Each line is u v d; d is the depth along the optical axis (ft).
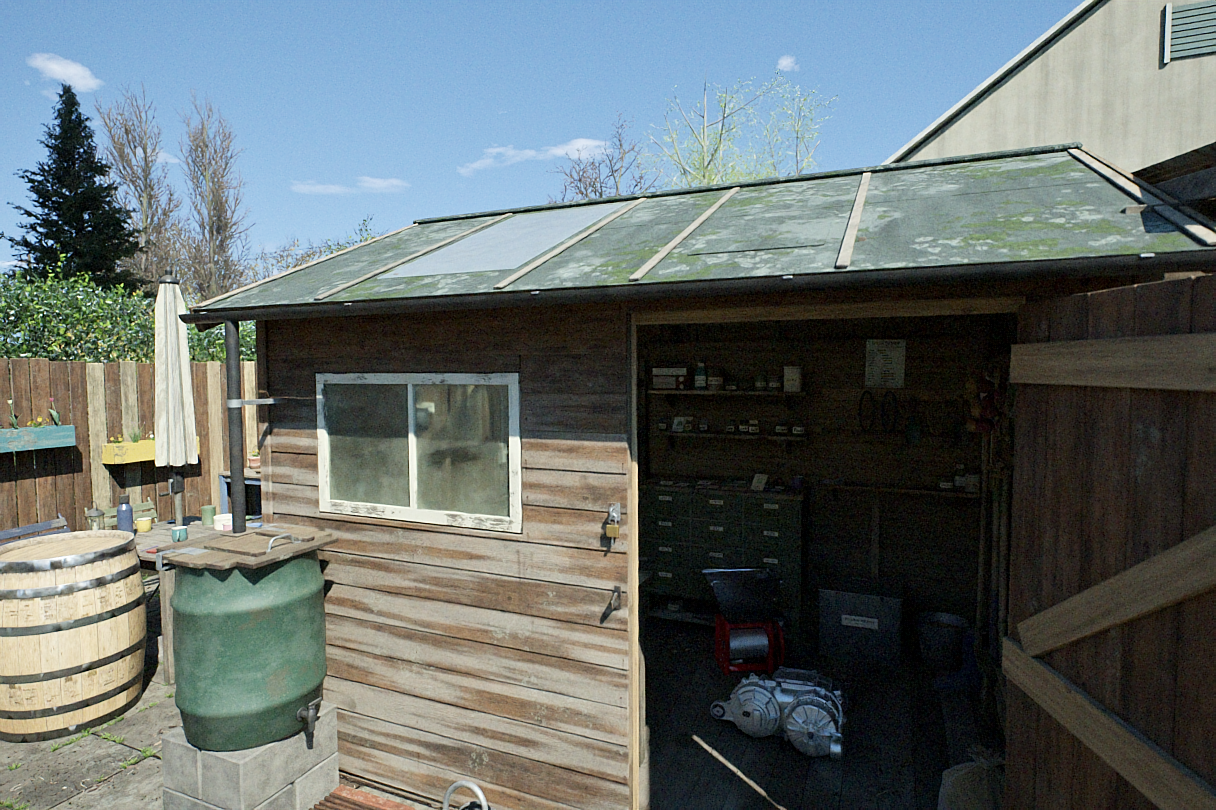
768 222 7.972
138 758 9.970
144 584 18.030
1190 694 3.981
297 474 9.531
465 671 8.521
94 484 17.383
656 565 14.716
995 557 10.103
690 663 13.041
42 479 16.317
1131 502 4.461
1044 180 7.609
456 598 8.519
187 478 19.661
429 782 8.860
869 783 9.273
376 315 8.797
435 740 8.793
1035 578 5.565
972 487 12.788
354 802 8.618
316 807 8.536
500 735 8.362
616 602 7.529
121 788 9.262
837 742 9.226
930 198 7.775
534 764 8.193
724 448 15.173
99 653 10.742
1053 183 7.400
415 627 8.811
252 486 21.658
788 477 14.634
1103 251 5.099
